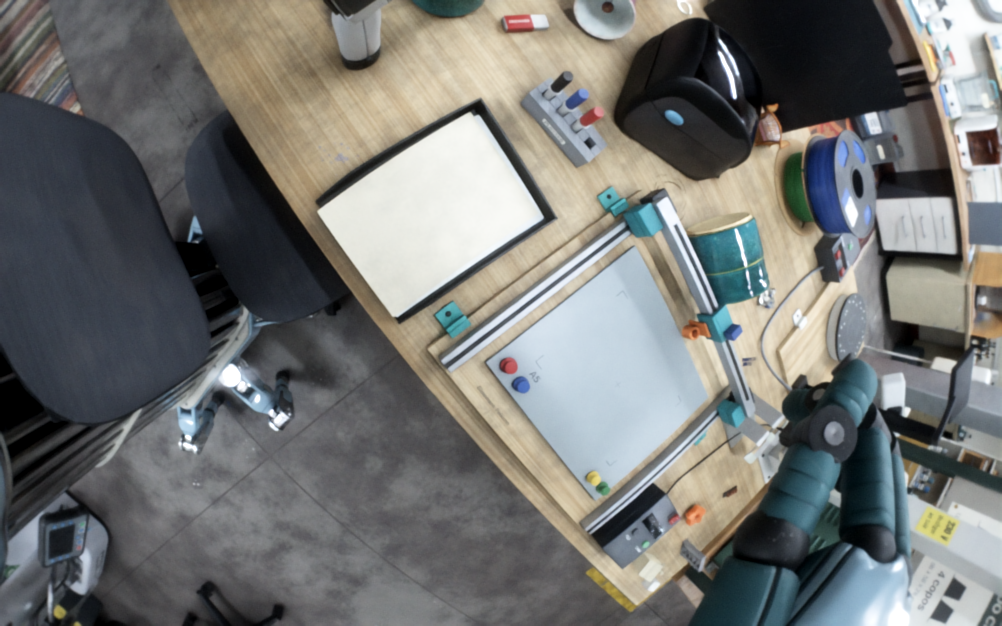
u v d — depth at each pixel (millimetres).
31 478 197
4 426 161
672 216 430
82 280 237
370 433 1195
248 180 584
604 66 459
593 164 475
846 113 403
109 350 253
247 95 347
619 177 488
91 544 787
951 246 1342
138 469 962
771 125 492
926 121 1359
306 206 391
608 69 461
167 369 345
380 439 1207
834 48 344
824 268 629
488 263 428
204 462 1042
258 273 614
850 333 648
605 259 486
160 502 999
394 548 1277
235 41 327
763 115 511
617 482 540
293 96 364
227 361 795
